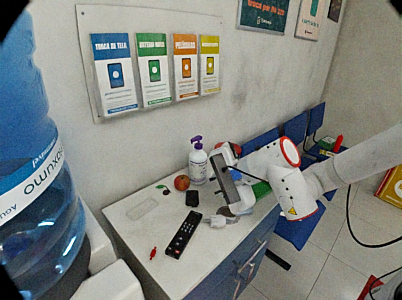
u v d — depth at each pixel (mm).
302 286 1238
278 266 1360
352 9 1679
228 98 972
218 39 755
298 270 1336
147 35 554
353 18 1706
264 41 996
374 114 1879
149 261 538
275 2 915
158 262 538
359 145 415
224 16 744
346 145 2171
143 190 777
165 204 723
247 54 940
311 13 1230
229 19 768
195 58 701
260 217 702
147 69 591
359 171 410
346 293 1187
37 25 370
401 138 332
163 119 739
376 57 1699
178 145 852
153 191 776
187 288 485
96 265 398
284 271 1329
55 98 463
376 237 1582
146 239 597
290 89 1471
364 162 396
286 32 1115
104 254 403
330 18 1511
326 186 483
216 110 942
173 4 581
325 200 1967
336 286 1233
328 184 476
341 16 1722
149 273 510
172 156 852
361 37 1724
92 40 456
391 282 412
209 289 616
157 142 763
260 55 1020
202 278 519
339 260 1404
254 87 1101
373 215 1807
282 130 1687
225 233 636
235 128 1130
